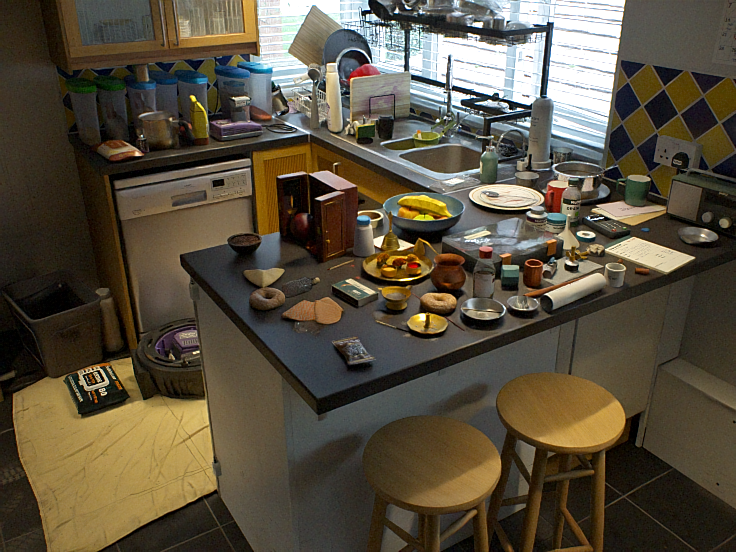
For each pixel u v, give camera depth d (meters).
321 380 1.461
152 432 2.736
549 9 3.005
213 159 3.146
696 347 2.475
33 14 3.039
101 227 3.178
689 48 2.235
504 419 1.755
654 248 2.035
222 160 3.131
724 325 2.361
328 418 1.740
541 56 3.093
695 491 2.440
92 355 3.156
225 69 3.328
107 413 2.850
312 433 1.730
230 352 1.916
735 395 2.333
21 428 2.762
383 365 1.510
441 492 1.526
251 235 2.073
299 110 3.559
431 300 1.708
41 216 3.360
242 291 1.826
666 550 2.209
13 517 2.353
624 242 2.075
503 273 1.817
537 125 2.665
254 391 1.814
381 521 1.695
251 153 3.167
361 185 2.987
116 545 2.244
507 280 1.820
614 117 2.532
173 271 3.163
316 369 1.498
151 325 3.206
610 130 2.559
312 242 2.061
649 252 2.010
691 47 2.228
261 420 1.821
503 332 1.632
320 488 1.816
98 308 3.085
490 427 2.107
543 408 1.796
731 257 2.052
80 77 3.221
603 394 1.842
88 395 2.847
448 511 1.494
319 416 1.716
